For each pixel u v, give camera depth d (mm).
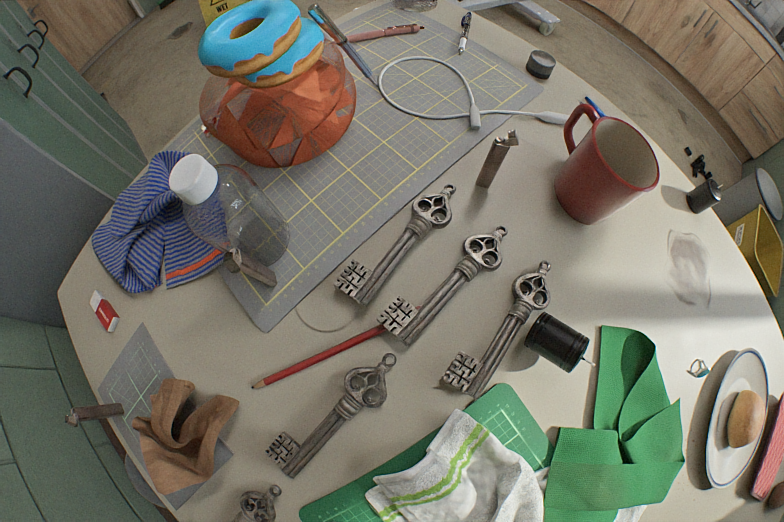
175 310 277
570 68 1321
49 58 452
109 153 703
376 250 291
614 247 292
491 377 263
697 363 256
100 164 588
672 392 250
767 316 264
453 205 302
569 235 295
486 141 322
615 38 1453
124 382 253
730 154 1243
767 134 864
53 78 455
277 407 256
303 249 288
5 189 254
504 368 264
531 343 244
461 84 340
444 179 309
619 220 300
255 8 194
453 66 348
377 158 312
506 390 256
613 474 209
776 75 559
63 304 276
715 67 945
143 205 273
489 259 289
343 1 1469
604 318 274
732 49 746
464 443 237
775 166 825
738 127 1060
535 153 319
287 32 192
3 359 288
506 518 187
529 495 201
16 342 358
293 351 269
